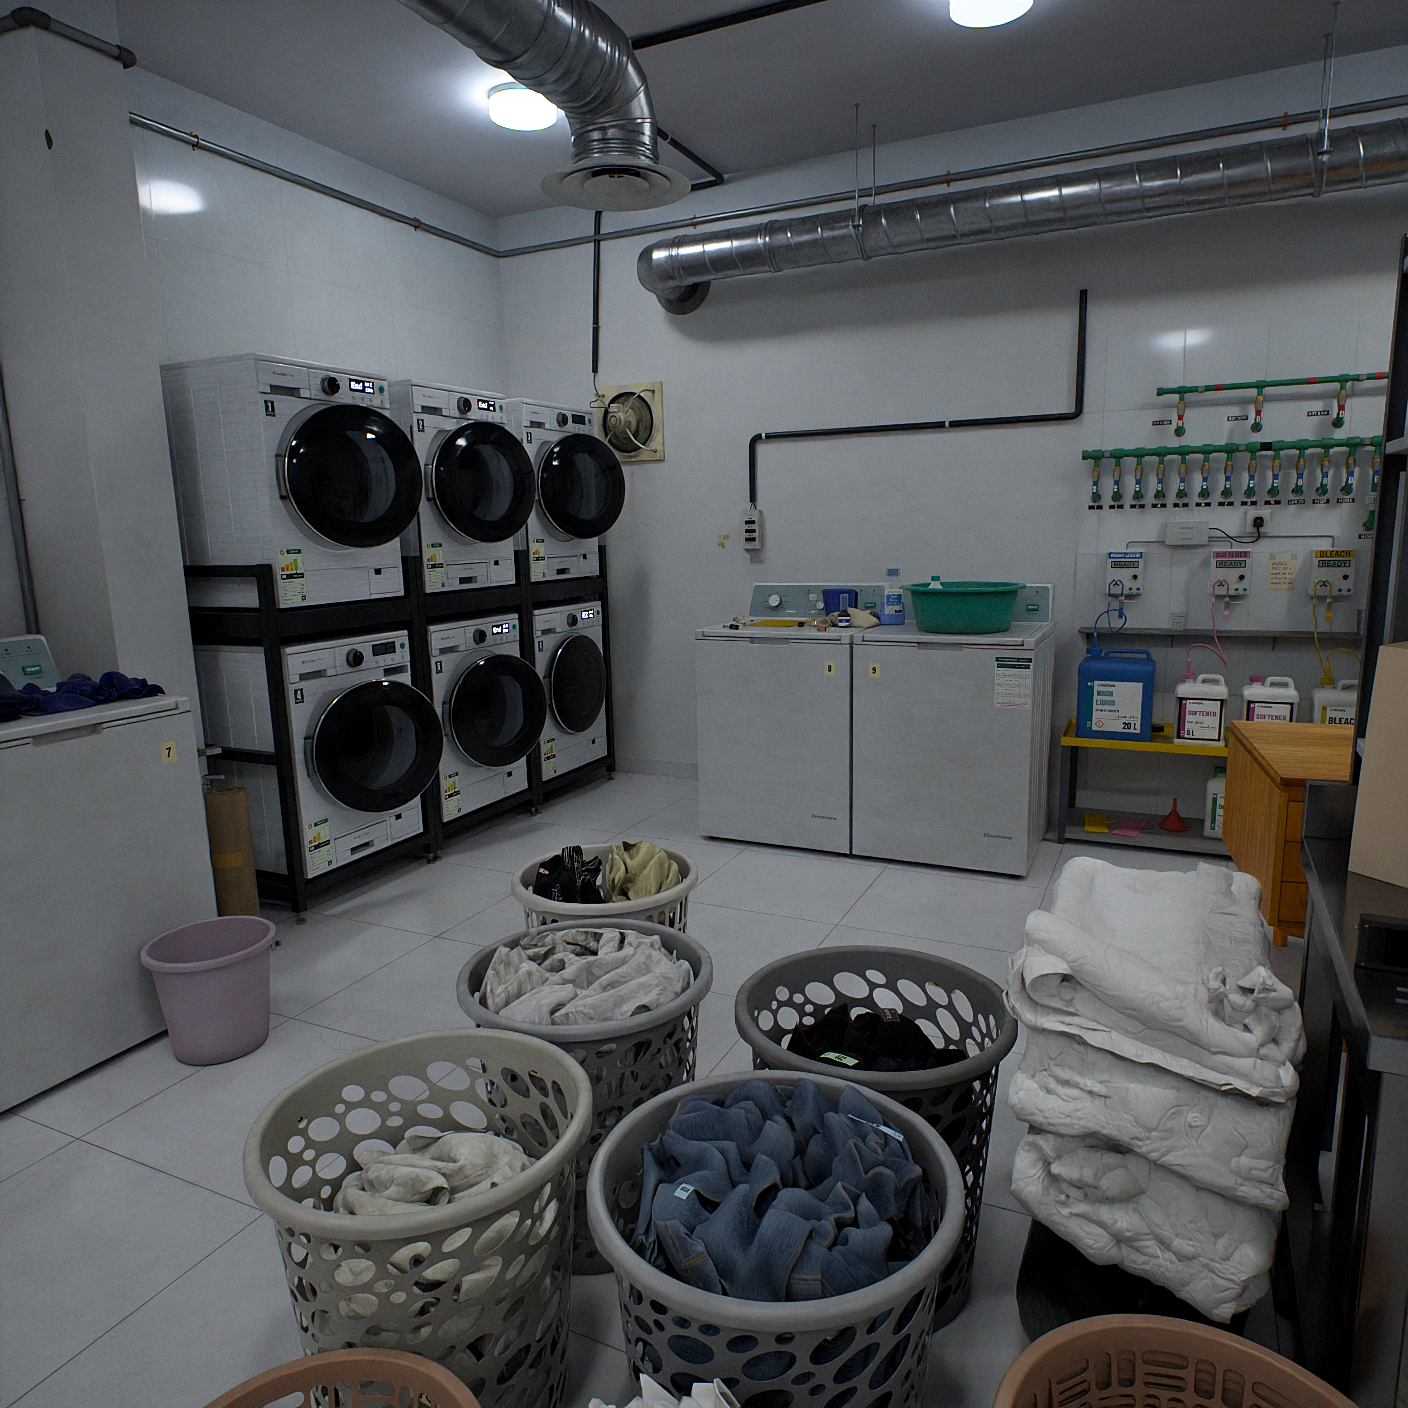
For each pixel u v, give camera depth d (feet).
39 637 9.664
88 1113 7.832
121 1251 6.308
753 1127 4.512
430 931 11.229
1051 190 12.315
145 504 10.478
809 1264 3.714
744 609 16.711
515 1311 4.613
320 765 11.422
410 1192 5.021
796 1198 3.961
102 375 9.989
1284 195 11.493
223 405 10.844
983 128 13.848
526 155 14.554
